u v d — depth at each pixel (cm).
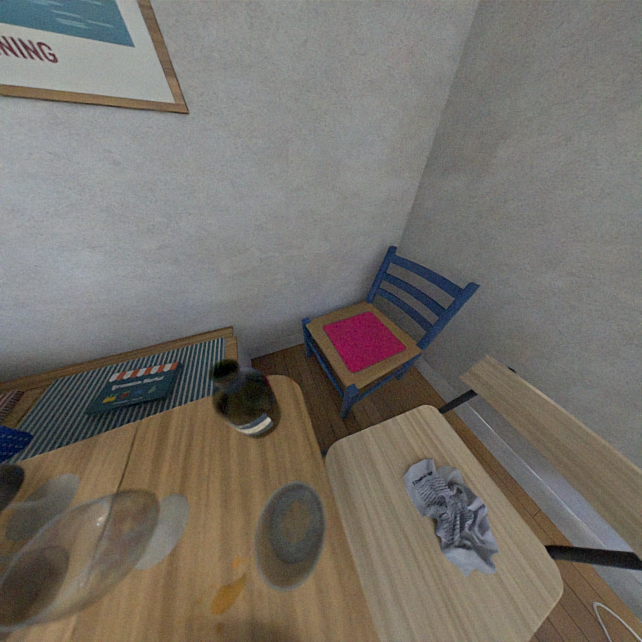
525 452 69.9
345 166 65.1
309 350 113.0
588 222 43.8
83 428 53.9
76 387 63.1
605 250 42.7
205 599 23.1
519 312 60.5
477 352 77.0
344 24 44.3
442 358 94.9
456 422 91.6
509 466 76.1
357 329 90.8
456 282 77.5
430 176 76.0
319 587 24.0
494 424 78.4
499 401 46.9
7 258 47.9
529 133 48.7
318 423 89.5
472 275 71.0
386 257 91.6
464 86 58.4
